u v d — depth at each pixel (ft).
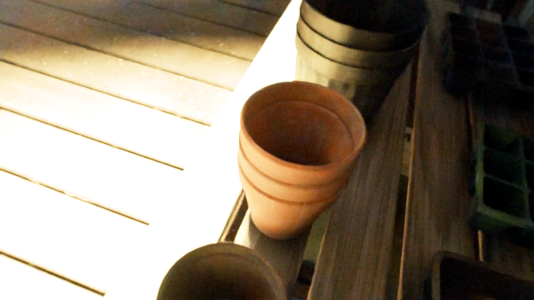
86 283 2.051
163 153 2.712
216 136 1.789
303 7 1.491
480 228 1.556
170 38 3.713
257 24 4.032
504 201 1.576
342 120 1.268
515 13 3.850
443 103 2.138
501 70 2.164
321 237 2.096
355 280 1.378
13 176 2.459
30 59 3.264
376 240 1.499
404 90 2.182
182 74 3.349
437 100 2.151
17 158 2.549
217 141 1.769
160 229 1.436
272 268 0.938
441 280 1.363
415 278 1.406
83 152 2.643
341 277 1.380
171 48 3.578
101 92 3.121
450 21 2.555
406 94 2.159
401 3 1.669
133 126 2.858
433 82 2.266
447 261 1.291
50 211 2.309
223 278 1.066
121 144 2.729
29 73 3.143
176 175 2.594
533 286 1.254
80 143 2.694
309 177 1.046
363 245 1.478
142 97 3.079
